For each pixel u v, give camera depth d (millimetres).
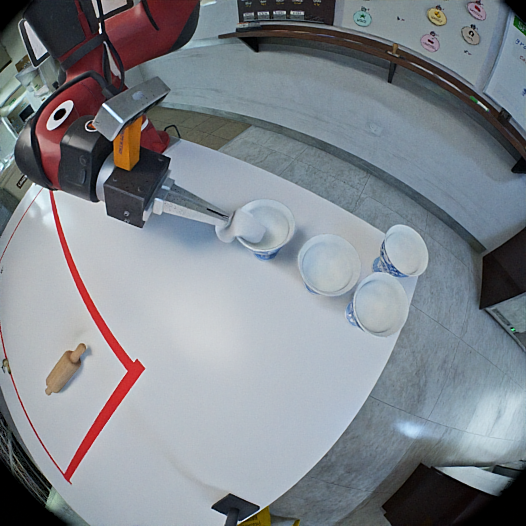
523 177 419
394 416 673
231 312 280
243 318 275
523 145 308
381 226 1207
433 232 1177
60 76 116
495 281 789
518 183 478
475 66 277
